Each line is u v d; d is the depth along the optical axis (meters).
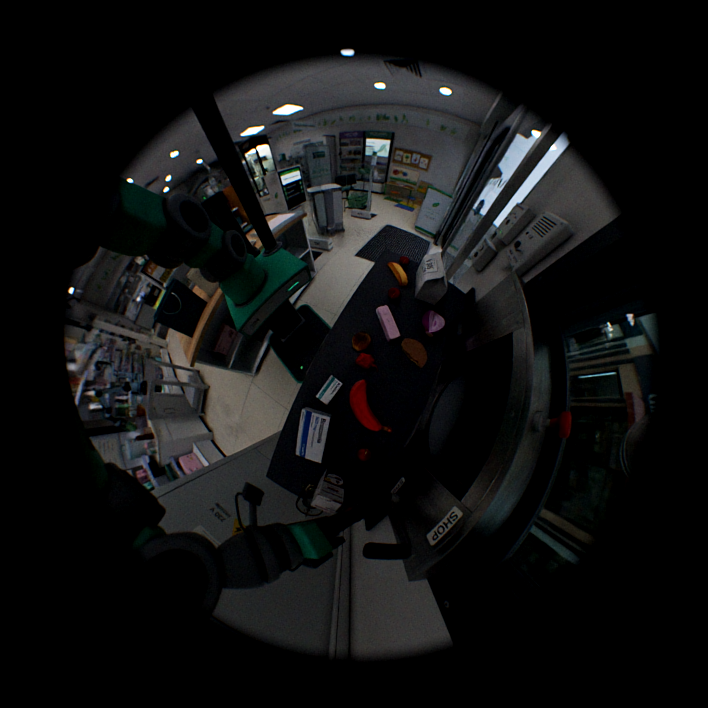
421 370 0.391
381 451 0.345
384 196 2.330
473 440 0.320
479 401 0.347
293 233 0.852
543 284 0.077
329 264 1.537
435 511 0.100
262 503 0.252
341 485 0.261
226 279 0.233
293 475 0.314
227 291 0.259
